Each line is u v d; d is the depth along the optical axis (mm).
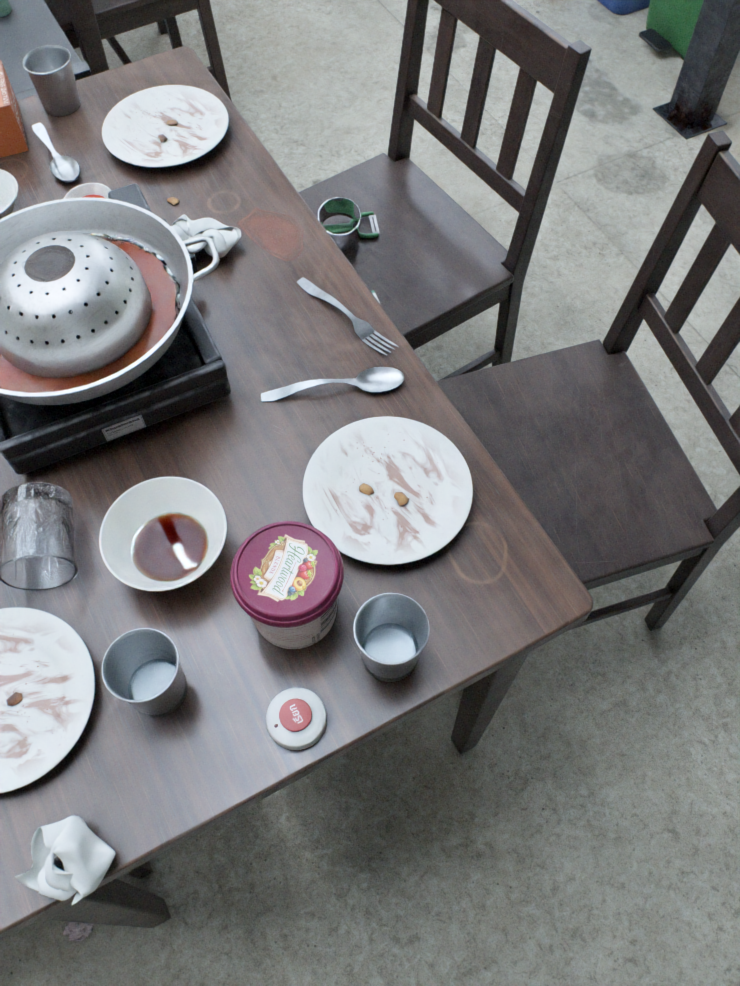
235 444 1057
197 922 1461
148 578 943
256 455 1049
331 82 2595
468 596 958
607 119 2511
